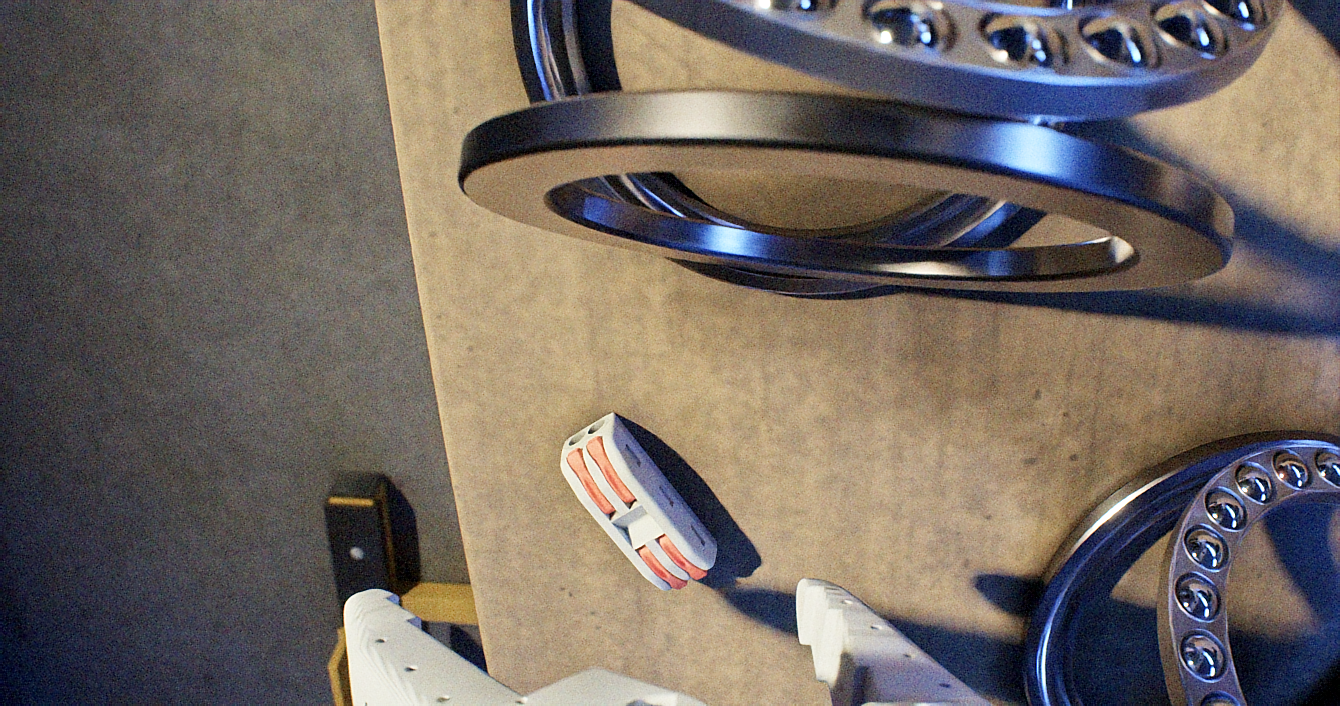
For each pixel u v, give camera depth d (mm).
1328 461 219
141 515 1304
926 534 246
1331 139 202
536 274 221
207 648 1396
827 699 269
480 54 202
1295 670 262
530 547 251
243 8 1027
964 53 101
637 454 233
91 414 1241
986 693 267
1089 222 125
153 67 1054
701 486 242
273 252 1143
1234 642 259
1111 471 238
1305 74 197
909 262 195
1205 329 222
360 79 1058
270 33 1038
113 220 1130
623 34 199
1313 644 259
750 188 212
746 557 251
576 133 117
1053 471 238
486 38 200
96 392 1227
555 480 243
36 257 1152
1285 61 196
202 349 1197
